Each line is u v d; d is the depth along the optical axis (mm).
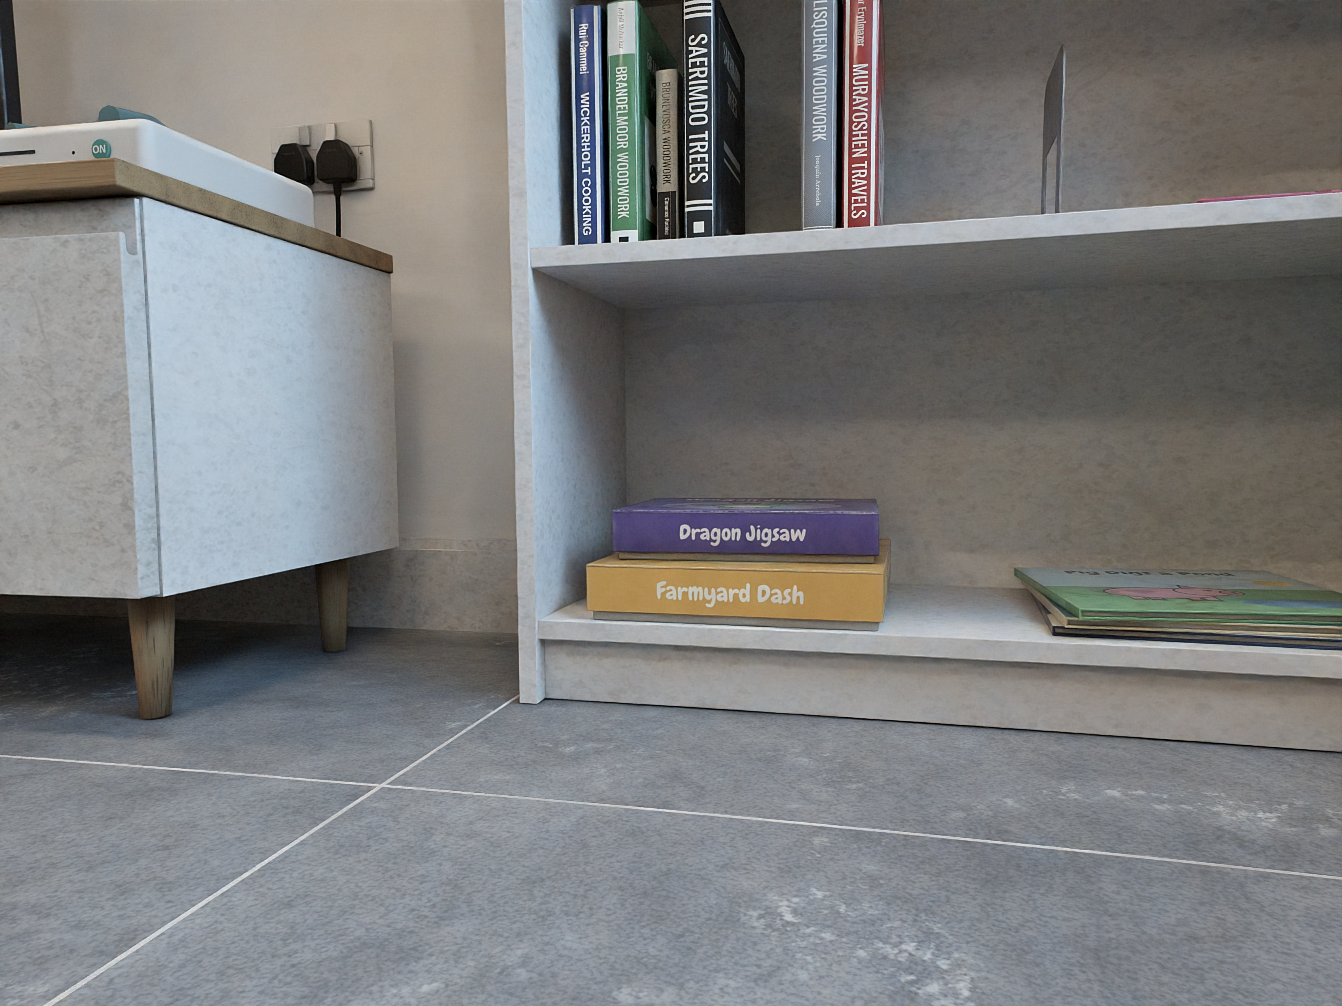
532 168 868
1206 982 437
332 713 870
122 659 1100
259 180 962
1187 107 983
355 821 623
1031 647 781
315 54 1248
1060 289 1023
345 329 1046
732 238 818
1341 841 588
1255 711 759
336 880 541
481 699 910
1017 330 1036
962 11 1028
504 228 1201
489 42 1189
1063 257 844
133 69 1316
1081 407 1026
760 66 1084
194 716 868
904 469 1076
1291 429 980
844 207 859
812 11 853
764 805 642
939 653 799
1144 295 1004
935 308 1056
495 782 690
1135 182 999
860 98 847
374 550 1105
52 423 785
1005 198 1030
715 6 879
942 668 815
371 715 862
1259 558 995
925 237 779
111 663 1081
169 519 804
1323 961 456
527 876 542
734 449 1122
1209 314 991
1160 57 986
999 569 1058
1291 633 755
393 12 1217
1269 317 978
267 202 974
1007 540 1054
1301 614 755
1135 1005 419
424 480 1253
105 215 778
